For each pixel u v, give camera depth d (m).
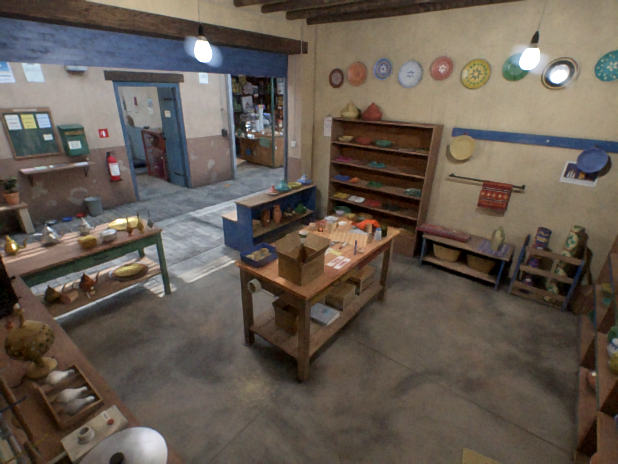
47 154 5.084
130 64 3.245
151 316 3.253
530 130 3.482
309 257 2.205
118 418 1.261
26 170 4.839
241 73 4.289
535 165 3.549
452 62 3.706
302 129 5.023
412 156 4.352
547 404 2.435
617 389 1.790
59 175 5.303
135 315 3.261
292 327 2.738
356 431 2.210
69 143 5.140
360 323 3.227
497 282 3.756
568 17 3.041
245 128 9.557
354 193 5.105
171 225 5.364
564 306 3.444
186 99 6.632
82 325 3.110
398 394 2.486
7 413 1.290
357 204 4.776
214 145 7.451
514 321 3.308
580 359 2.721
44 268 2.591
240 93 10.500
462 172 4.034
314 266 2.364
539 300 3.587
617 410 1.821
